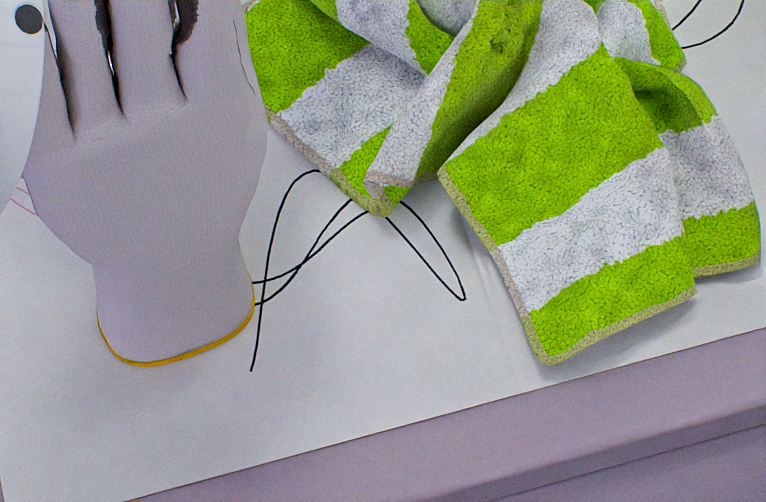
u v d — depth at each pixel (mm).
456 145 681
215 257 601
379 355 658
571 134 646
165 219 566
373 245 681
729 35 726
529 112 642
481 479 635
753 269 673
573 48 642
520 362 655
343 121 703
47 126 503
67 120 512
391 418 645
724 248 664
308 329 664
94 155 522
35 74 314
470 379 652
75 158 521
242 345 661
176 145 533
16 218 690
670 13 732
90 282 675
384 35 694
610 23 660
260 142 563
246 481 635
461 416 646
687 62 720
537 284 656
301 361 657
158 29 492
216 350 660
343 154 696
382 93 710
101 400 651
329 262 677
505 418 645
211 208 572
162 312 619
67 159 521
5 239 685
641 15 676
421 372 654
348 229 684
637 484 697
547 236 663
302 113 706
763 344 658
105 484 635
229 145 548
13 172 321
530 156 648
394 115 703
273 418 646
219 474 636
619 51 669
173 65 517
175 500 632
